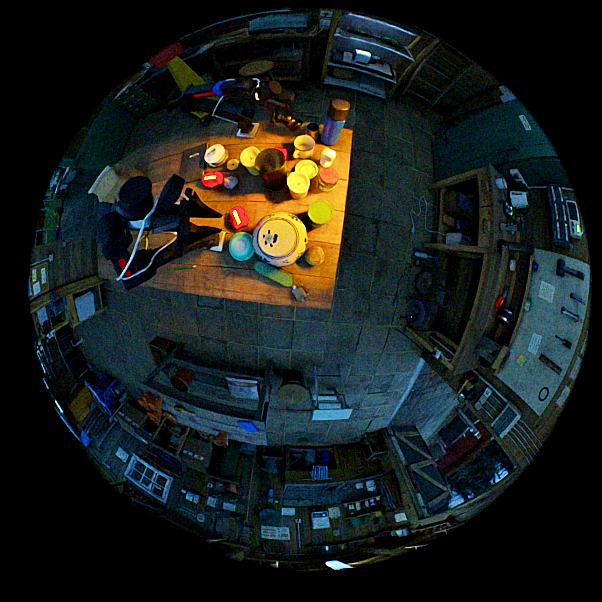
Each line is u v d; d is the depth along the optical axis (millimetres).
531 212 448
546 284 378
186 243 272
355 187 1389
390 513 788
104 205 510
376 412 2161
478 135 552
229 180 583
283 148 603
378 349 1824
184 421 1003
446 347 1506
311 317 1667
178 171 573
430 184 1340
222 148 528
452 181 1031
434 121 1139
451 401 2441
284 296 770
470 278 1298
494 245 695
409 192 1415
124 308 1490
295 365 1799
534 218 431
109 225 140
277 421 2062
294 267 740
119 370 1760
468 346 870
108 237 141
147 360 1707
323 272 754
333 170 547
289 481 1526
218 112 368
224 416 968
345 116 396
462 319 1361
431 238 1546
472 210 1119
